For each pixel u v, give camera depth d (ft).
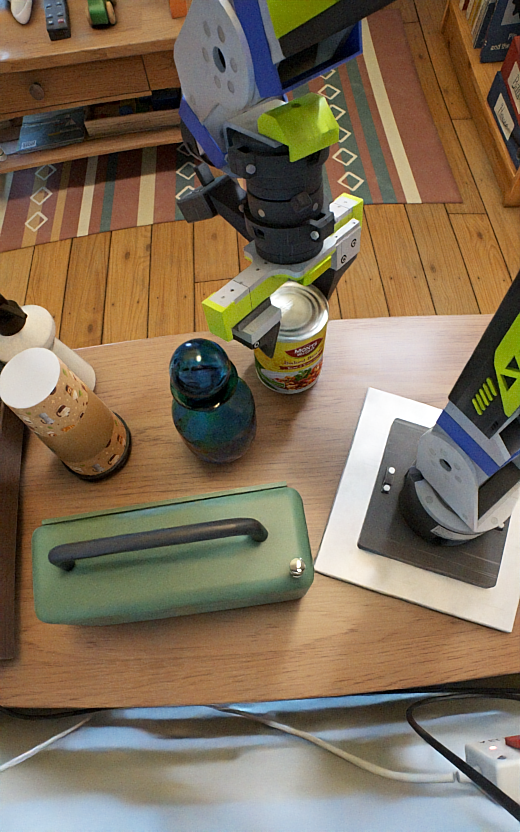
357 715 2.045
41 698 1.485
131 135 3.980
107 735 1.922
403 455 1.539
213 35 0.693
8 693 1.493
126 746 1.713
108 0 3.037
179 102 4.021
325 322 1.393
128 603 1.114
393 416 1.627
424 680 1.445
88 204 4.380
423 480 1.285
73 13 3.115
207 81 0.789
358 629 1.495
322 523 1.585
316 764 1.349
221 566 1.120
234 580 1.111
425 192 4.204
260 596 1.138
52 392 1.168
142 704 1.470
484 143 4.330
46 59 3.038
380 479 1.523
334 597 1.524
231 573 1.115
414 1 5.048
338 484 1.614
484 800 0.911
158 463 1.665
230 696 1.464
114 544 1.005
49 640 1.532
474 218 4.117
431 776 0.978
